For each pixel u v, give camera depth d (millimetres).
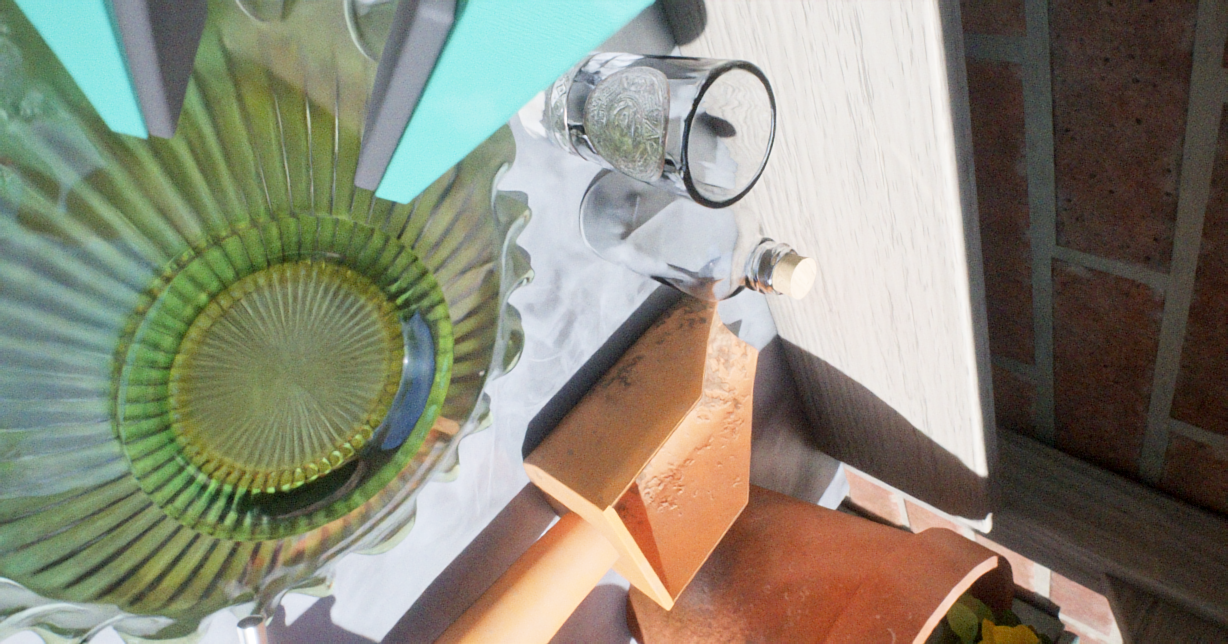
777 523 437
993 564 394
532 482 383
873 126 315
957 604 388
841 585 389
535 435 375
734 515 401
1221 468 442
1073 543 483
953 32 276
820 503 608
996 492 485
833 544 413
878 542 412
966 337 374
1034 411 525
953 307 363
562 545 355
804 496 586
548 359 365
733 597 414
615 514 330
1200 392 415
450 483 349
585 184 347
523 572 350
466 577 374
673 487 423
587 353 381
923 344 399
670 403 349
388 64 61
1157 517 473
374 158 67
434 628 370
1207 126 314
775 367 502
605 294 377
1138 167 345
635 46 342
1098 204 373
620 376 369
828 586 392
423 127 58
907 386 437
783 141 356
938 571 377
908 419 462
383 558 336
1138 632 454
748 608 405
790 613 391
